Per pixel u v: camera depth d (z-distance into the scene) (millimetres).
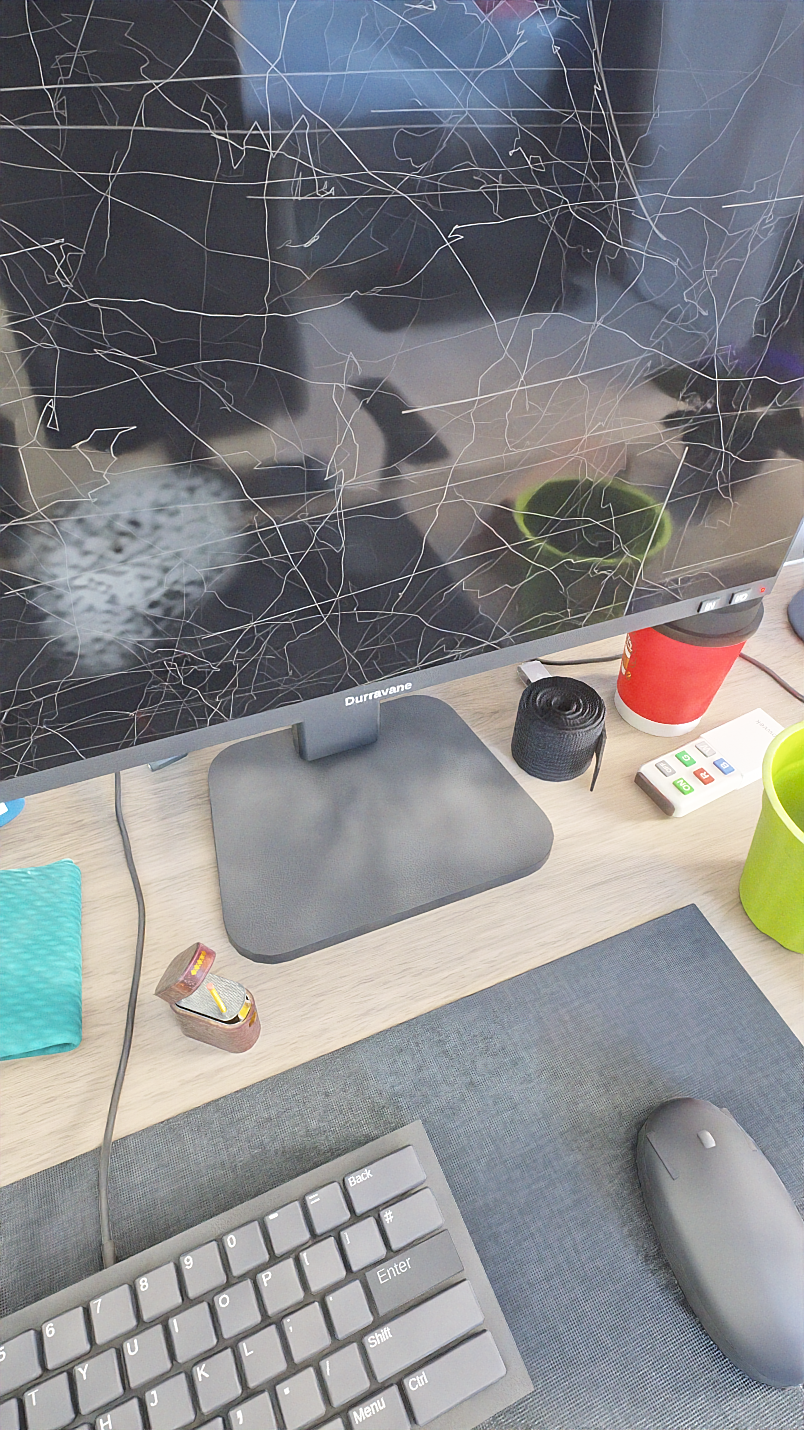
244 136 235
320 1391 316
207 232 248
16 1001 425
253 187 244
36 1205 377
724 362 362
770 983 465
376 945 476
